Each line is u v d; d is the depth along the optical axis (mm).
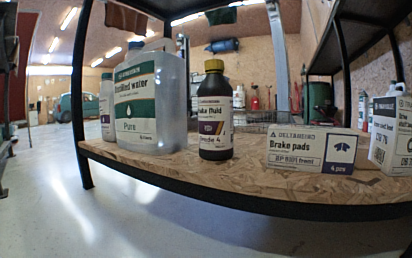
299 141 215
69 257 206
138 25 784
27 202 337
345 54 603
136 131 350
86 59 7778
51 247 209
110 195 516
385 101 143
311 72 2201
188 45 4809
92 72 9439
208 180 232
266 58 6519
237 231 350
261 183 197
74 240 264
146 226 372
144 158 321
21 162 714
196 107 8221
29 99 5752
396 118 113
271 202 188
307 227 311
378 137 172
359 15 453
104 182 618
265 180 204
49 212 336
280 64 2649
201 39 7227
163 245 308
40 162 777
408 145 97
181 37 4564
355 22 510
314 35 2904
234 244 306
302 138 212
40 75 6128
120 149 395
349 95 640
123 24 679
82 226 324
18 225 212
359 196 123
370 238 174
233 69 7407
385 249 109
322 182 172
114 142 487
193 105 8280
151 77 311
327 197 148
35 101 6136
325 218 150
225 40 7171
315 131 200
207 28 6013
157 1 696
